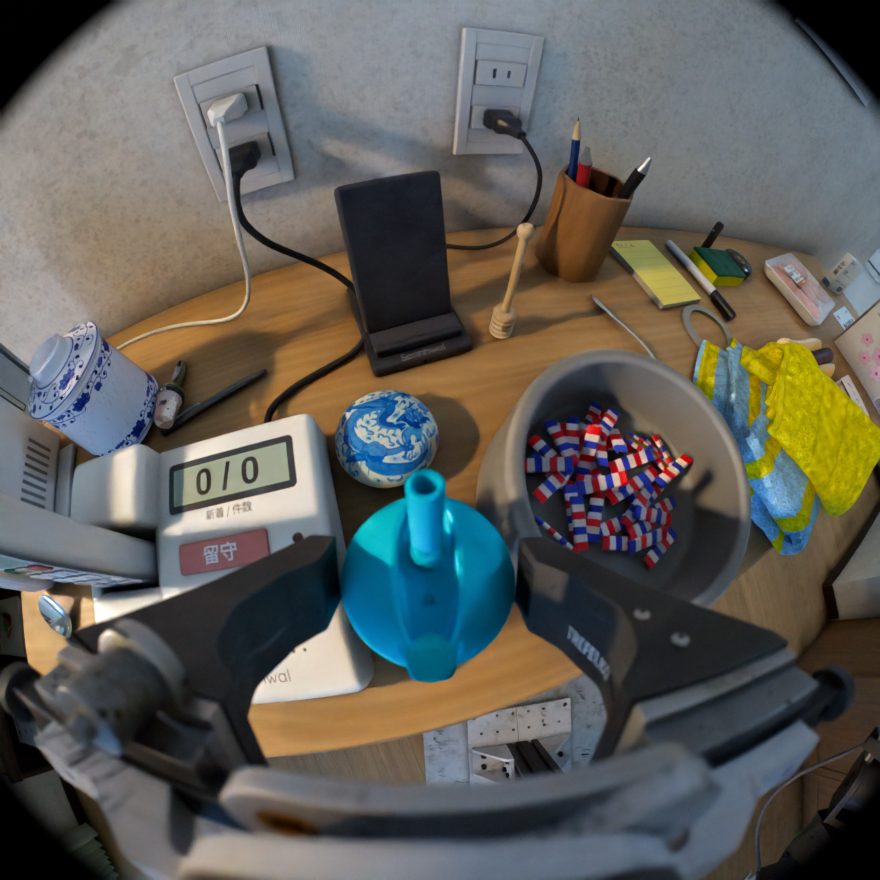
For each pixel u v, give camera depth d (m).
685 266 0.368
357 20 0.130
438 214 0.225
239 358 0.279
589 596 0.080
